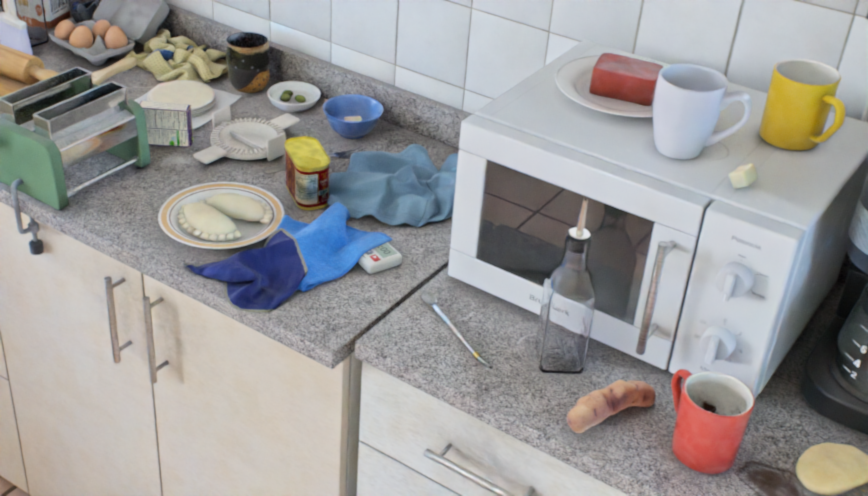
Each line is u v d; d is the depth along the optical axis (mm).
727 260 1359
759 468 1366
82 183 1809
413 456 1587
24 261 1949
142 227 1761
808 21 1591
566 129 1492
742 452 1387
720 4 1652
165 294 1749
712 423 1303
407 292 1658
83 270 1854
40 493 2313
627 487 1347
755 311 1368
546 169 1454
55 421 2141
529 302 1571
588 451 1372
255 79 2141
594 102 1544
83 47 2221
